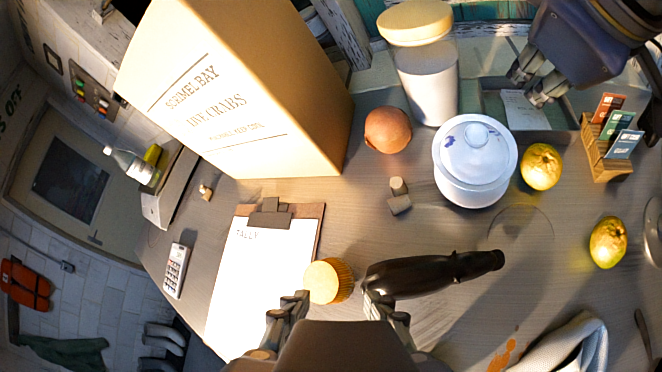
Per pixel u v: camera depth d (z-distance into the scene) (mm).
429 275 181
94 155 1301
